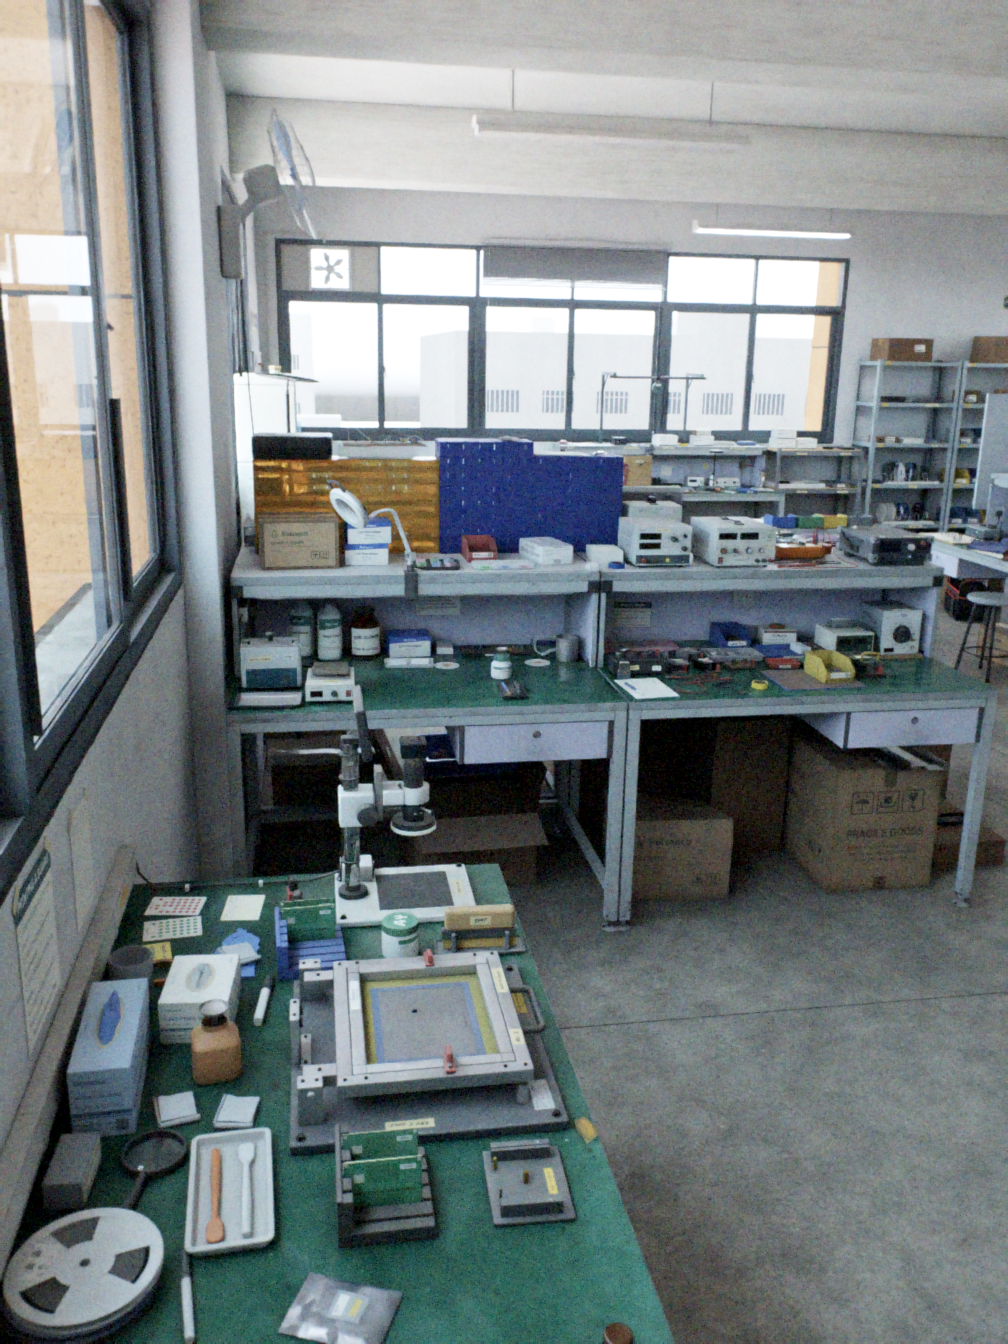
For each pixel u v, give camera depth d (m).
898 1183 2.625
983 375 10.377
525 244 9.333
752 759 4.261
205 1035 1.714
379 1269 1.379
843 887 4.066
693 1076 3.005
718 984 3.452
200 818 3.752
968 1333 2.221
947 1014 3.315
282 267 9.169
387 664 3.930
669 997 3.376
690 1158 2.695
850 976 3.511
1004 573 6.949
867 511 10.077
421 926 2.213
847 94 5.852
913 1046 3.156
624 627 4.307
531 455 4.154
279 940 2.011
